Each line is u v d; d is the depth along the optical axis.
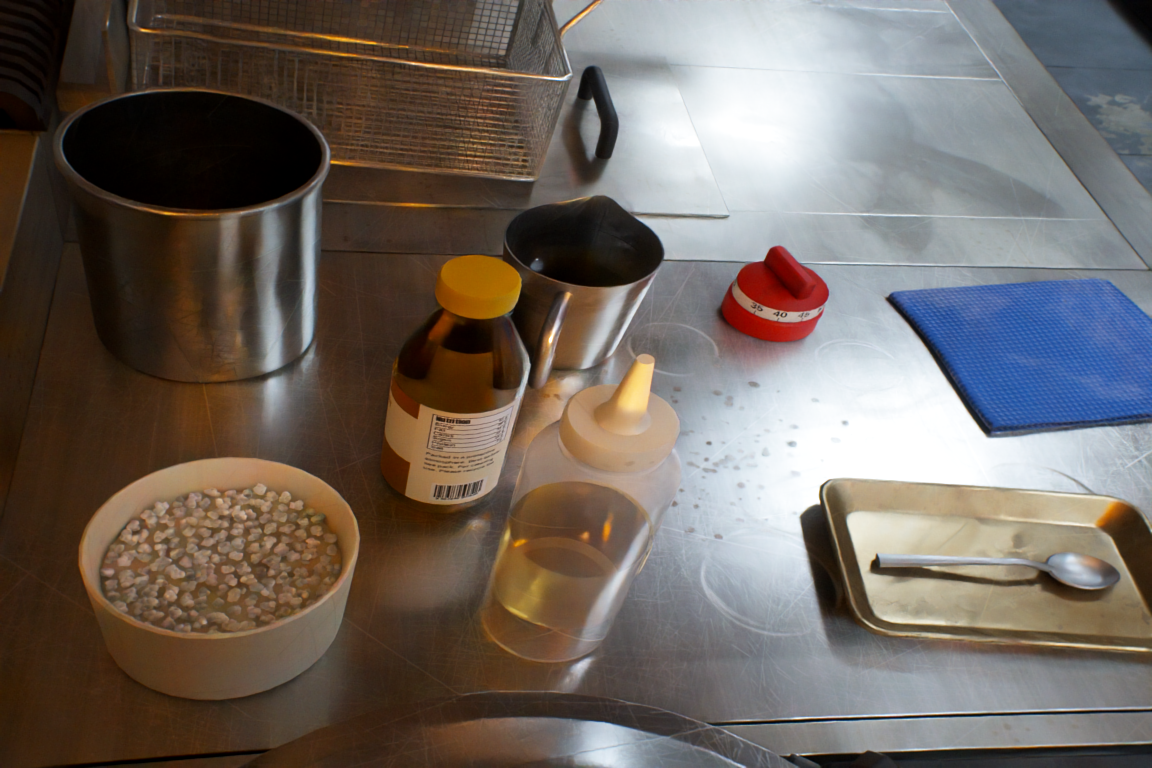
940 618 0.723
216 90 0.740
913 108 1.174
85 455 0.724
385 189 0.954
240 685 0.609
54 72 0.821
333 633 0.640
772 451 0.808
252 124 0.755
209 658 0.576
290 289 0.741
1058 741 0.678
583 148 1.038
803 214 1.018
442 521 0.725
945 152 1.123
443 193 0.962
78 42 0.937
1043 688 0.702
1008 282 0.987
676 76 1.157
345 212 0.931
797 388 0.858
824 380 0.868
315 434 0.761
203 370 0.765
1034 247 1.029
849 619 0.716
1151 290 1.006
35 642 0.633
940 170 1.099
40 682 0.618
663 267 0.938
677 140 1.069
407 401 0.644
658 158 1.044
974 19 1.331
